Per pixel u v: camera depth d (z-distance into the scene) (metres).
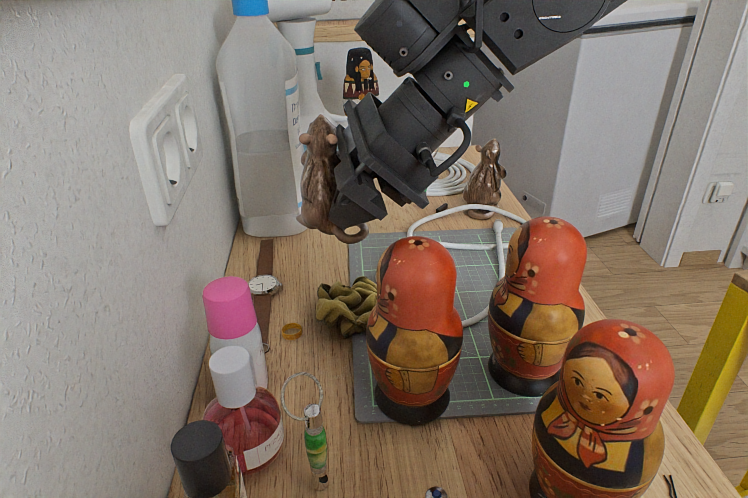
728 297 0.675
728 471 1.222
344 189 0.381
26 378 0.215
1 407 0.198
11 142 0.215
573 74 1.692
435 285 0.347
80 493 0.253
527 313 0.391
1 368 0.200
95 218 0.287
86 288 0.272
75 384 0.254
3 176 0.208
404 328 0.365
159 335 0.378
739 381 1.461
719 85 1.610
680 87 1.787
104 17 0.317
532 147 1.954
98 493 0.271
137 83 0.366
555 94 1.785
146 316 0.354
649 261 1.988
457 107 0.389
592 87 1.735
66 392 0.246
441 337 0.369
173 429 0.395
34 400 0.220
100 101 0.303
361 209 0.402
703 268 1.942
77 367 0.257
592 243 2.106
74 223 0.264
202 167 0.539
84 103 0.283
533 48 0.353
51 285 0.239
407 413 0.409
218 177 0.613
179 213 0.447
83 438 0.259
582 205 1.999
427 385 0.383
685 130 1.775
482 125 2.209
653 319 1.696
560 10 0.341
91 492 0.263
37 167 0.233
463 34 0.368
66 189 0.258
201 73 0.561
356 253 0.630
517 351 0.407
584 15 0.342
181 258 0.444
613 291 1.828
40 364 0.226
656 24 1.739
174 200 0.396
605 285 1.859
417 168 0.400
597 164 1.925
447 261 0.356
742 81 1.595
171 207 0.394
